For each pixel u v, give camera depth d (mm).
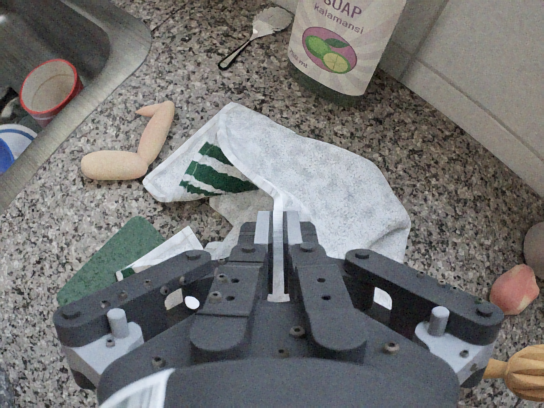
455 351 94
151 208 327
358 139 360
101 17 385
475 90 327
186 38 383
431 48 325
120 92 359
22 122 520
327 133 359
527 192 358
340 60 306
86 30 417
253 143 306
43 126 459
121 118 350
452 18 283
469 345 96
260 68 377
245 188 316
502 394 293
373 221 298
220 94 364
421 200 346
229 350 80
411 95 381
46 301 294
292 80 375
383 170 352
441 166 358
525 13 230
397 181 350
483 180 358
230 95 365
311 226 173
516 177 362
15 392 265
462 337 98
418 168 356
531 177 354
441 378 77
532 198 357
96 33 405
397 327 118
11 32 571
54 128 341
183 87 364
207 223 326
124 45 374
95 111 351
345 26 270
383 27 258
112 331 102
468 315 97
